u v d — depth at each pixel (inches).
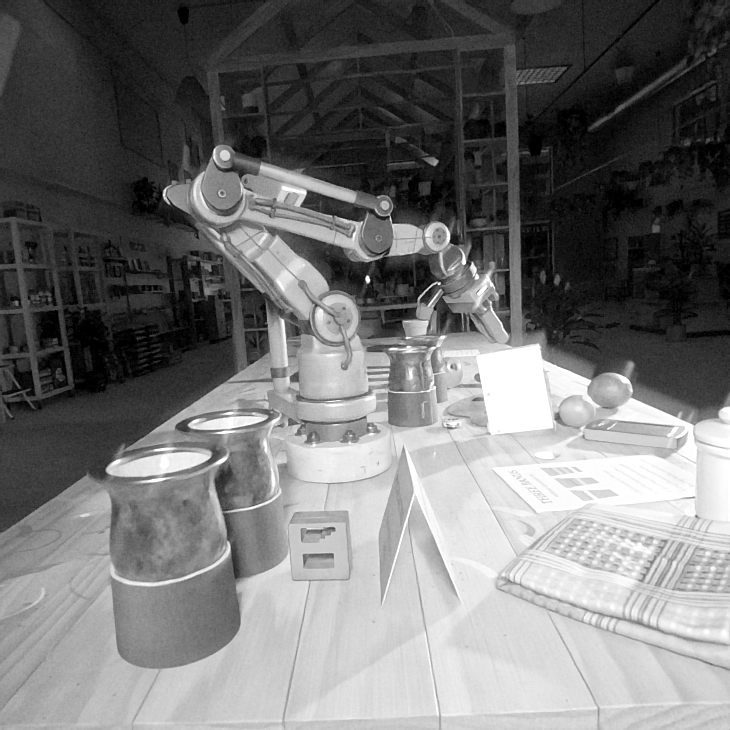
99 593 20.07
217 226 27.98
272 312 35.35
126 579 15.75
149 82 436.74
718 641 14.03
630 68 256.92
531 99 596.61
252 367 77.51
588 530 20.04
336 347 29.85
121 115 380.08
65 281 297.85
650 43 460.37
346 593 18.83
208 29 386.24
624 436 32.27
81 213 319.25
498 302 212.72
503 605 17.54
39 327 271.89
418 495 17.80
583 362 254.04
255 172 26.48
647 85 516.64
